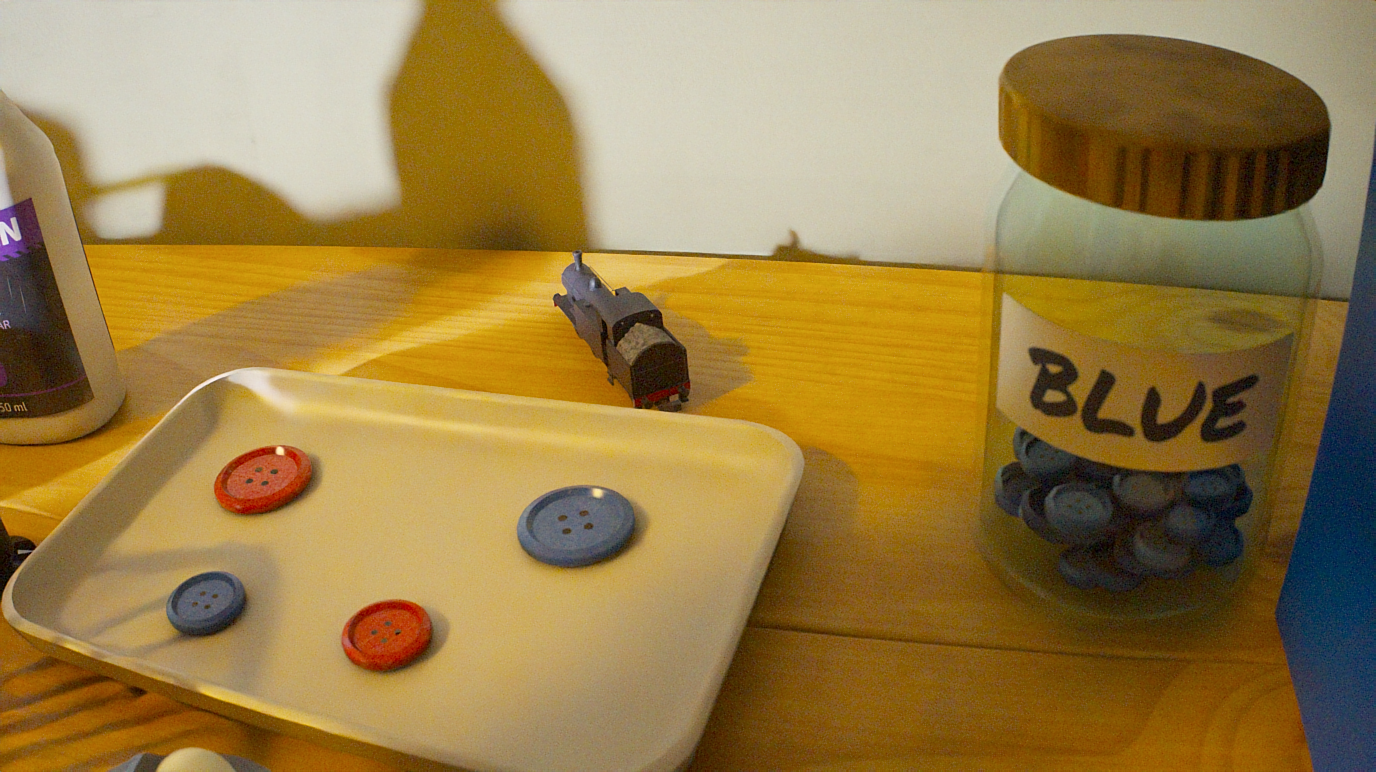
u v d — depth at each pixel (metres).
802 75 0.415
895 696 0.264
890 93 0.410
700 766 0.252
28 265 0.345
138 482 0.343
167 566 0.316
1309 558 0.243
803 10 0.402
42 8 0.477
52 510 0.349
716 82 0.425
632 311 0.364
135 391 0.407
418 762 0.244
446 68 0.448
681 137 0.440
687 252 0.465
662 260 0.452
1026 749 0.246
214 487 0.340
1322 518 0.236
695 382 0.380
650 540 0.311
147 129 0.498
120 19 0.471
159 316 0.455
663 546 0.309
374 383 0.365
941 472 0.331
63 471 0.367
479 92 0.450
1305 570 0.245
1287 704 0.244
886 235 0.439
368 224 0.495
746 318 0.410
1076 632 0.274
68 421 0.375
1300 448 0.322
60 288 0.357
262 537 0.324
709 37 0.416
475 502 0.331
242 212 0.509
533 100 0.446
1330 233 0.388
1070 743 0.245
